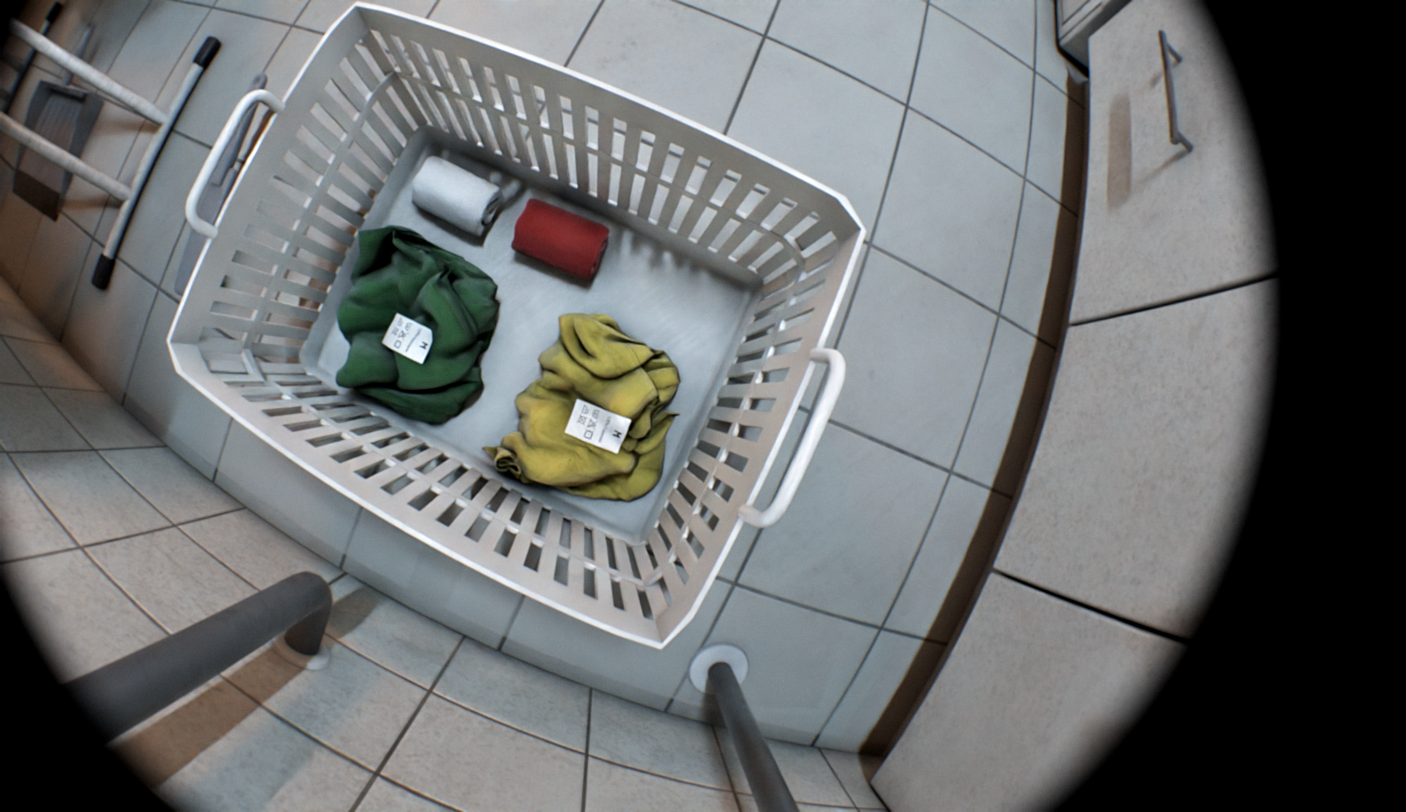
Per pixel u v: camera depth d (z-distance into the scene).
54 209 0.659
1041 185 0.670
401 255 0.591
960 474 0.618
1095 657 0.296
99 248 0.653
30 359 0.510
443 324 0.551
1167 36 0.405
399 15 0.422
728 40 0.689
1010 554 0.491
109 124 0.681
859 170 0.667
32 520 0.282
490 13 0.694
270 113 0.677
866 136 0.674
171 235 0.655
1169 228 0.393
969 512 0.612
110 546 0.346
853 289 0.648
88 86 0.694
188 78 0.665
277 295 0.644
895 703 0.577
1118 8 0.533
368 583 0.600
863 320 0.643
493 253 0.647
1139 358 0.402
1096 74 0.578
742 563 0.607
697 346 0.635
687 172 0.476
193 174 0.666
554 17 0.693
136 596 0.316
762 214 0.482
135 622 0.287
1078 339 0.518
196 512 0.515
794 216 0.458
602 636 0.595
